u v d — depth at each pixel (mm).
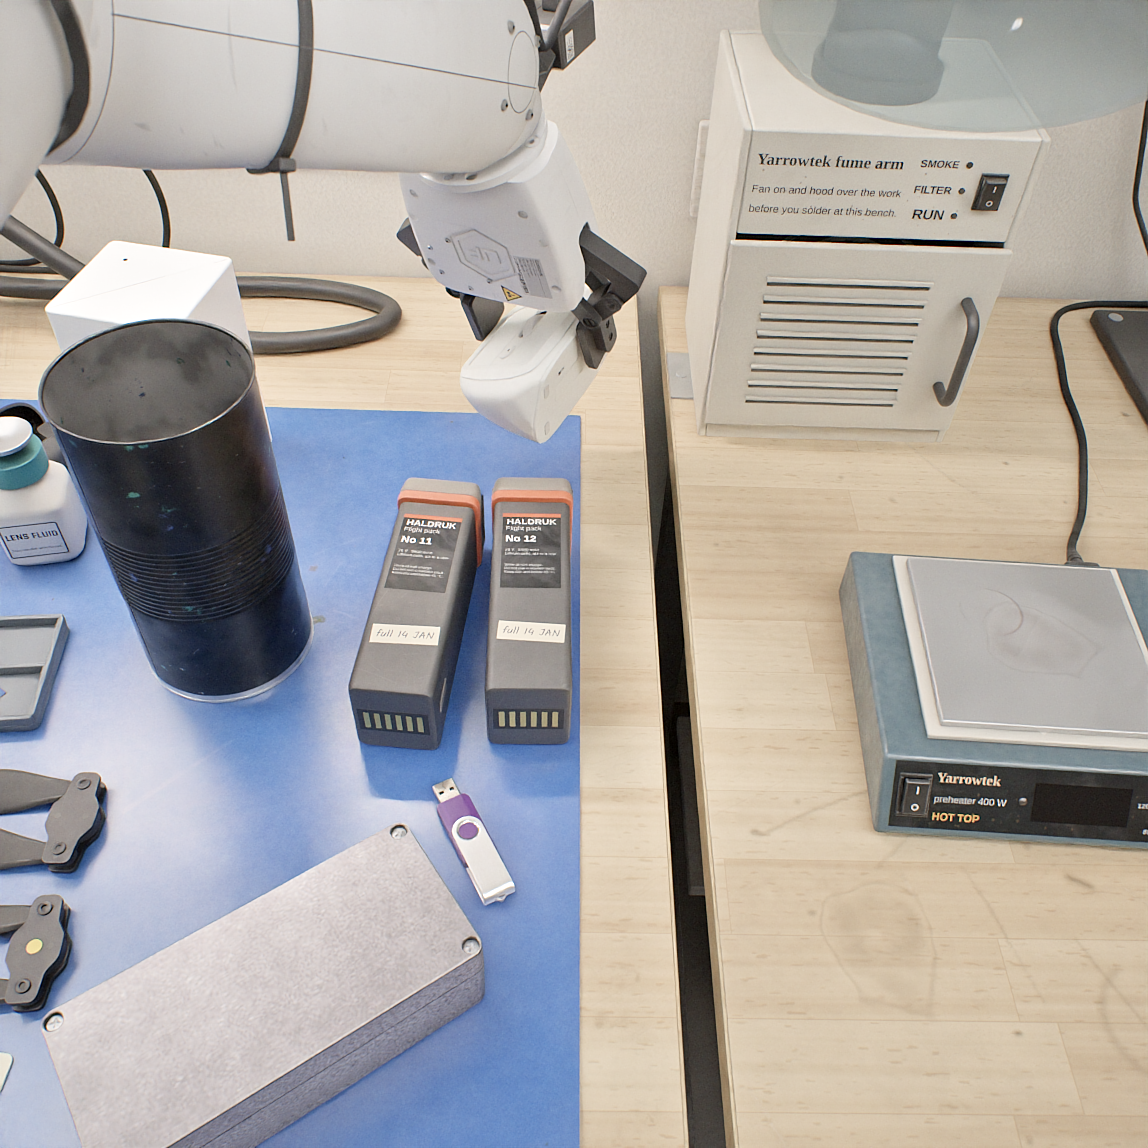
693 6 800
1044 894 578
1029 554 753
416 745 617
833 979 541
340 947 482
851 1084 507
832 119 663
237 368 568
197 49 311
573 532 748
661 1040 518
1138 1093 510
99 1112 432
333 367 868
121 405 581
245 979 471
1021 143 658
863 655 632
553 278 599
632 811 602
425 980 473
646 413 1081
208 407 600
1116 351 905
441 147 380
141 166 336
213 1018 459
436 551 650
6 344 872
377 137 354
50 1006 516
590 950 547
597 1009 527
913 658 618
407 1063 504
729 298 728
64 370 538
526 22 411
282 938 484
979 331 748
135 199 912
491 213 569
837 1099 503
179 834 580
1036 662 613
